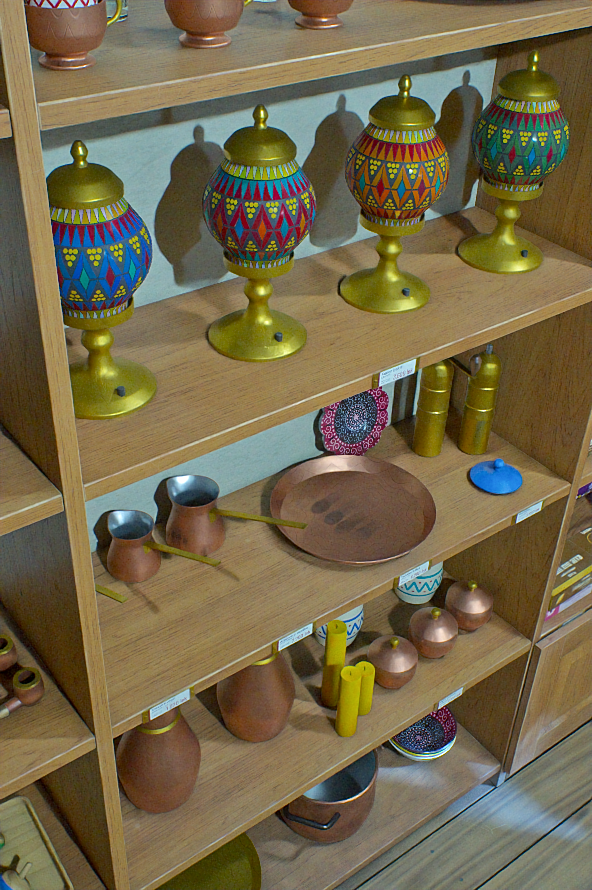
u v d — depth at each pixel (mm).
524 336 1622
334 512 1566
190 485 1488
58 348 896
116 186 989
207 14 887
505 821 2072
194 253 1318
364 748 1669
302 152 1344
